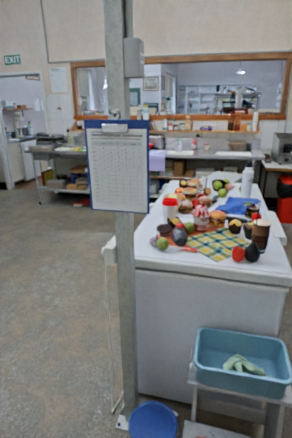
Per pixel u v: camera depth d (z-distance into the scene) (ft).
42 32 14.890
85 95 33.082
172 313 4.472
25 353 6.309
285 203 12.641
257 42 12.761
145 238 4.941
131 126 3.070
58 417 4.988
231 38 12.952
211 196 7.191
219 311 4.249
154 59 14.003
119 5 2.737
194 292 4.242
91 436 4.697
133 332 4.174
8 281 8.947
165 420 4.204
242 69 41.979
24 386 5.551
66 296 8.199
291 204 12.594
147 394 5.379
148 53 14.027
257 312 4.099
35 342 6.610
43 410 5.106
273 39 12.578
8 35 15.380
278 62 40.546
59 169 17.449
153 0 13.178
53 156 15.131
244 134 14.220
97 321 7.232
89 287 8.580
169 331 4.608
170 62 13.927
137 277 4.402
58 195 17.571
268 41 12.647
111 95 3.055
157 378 5.035
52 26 14.665
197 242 4.740
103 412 5.061
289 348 6.334
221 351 4.214
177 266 4.147
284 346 3.836
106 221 13.480
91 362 6.079
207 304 4.258
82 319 7.309
